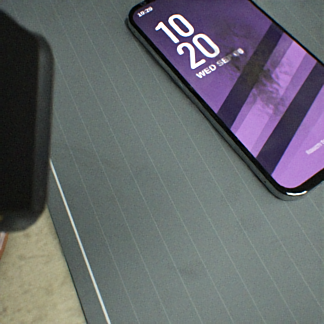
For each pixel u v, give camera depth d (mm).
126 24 242
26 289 175
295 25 234
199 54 217
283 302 164
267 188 188
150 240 179
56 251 182
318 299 164
